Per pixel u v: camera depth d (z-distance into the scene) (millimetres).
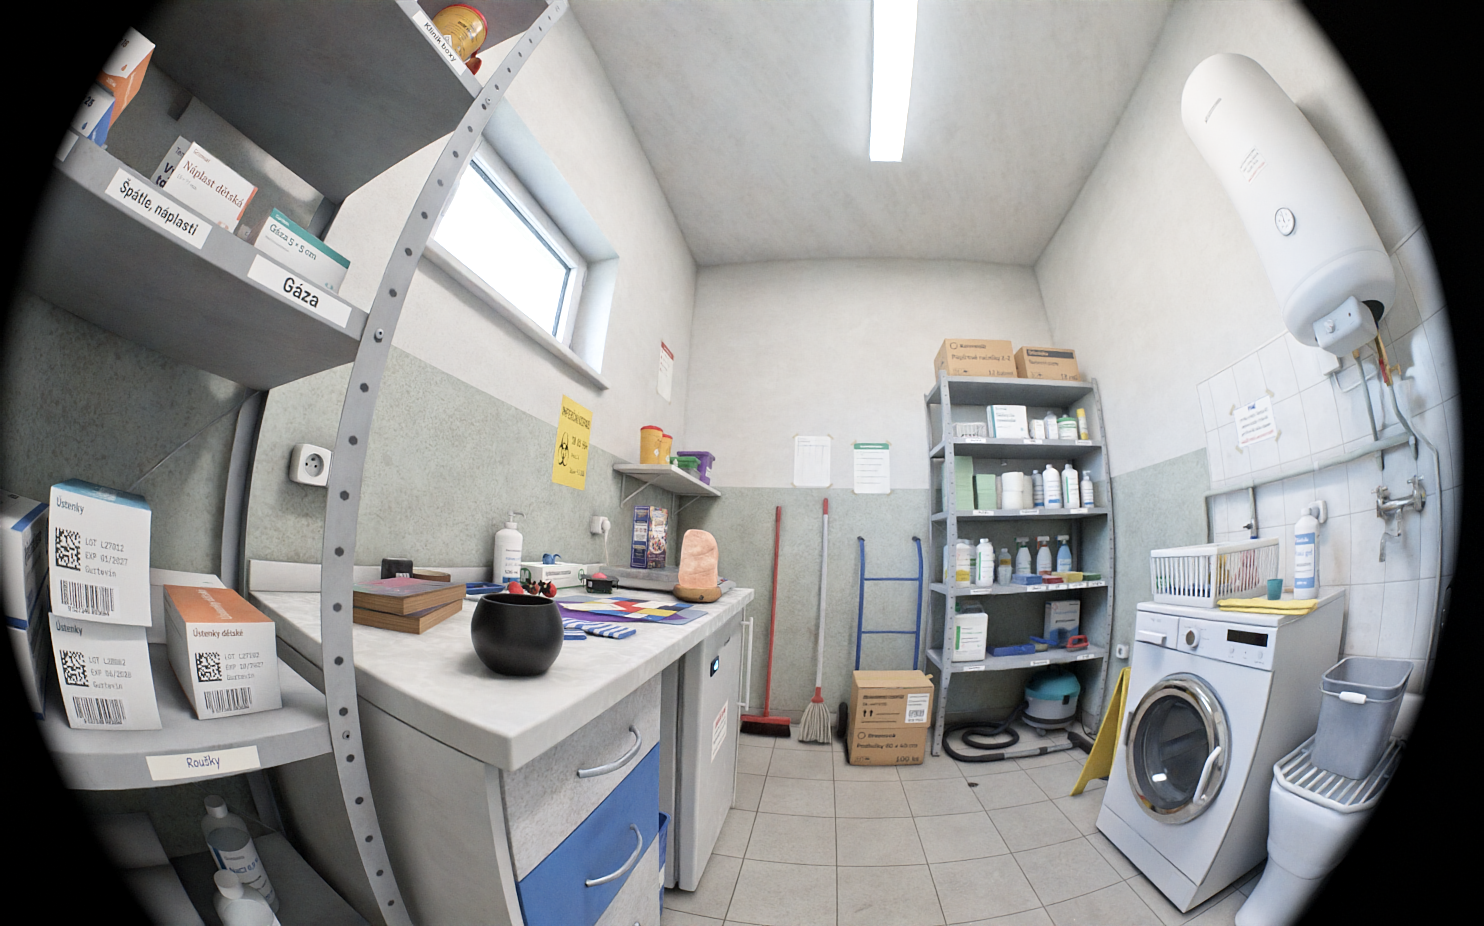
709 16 1111
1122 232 1366
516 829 266
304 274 251
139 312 134
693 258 2820
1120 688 1009
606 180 1535
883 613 2226
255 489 418
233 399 372
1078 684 1618
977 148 1591
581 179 1351
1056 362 1908
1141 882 424
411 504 769
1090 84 975
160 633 165
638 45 1241
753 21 1129
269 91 206
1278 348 578
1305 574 375
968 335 2420
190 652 135
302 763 303
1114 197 1345
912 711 1648
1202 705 516
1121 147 1149
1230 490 844
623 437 1837
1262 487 696
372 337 307
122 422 173
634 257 1872
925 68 1226
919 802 1269
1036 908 542
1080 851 697
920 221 2229
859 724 1684
